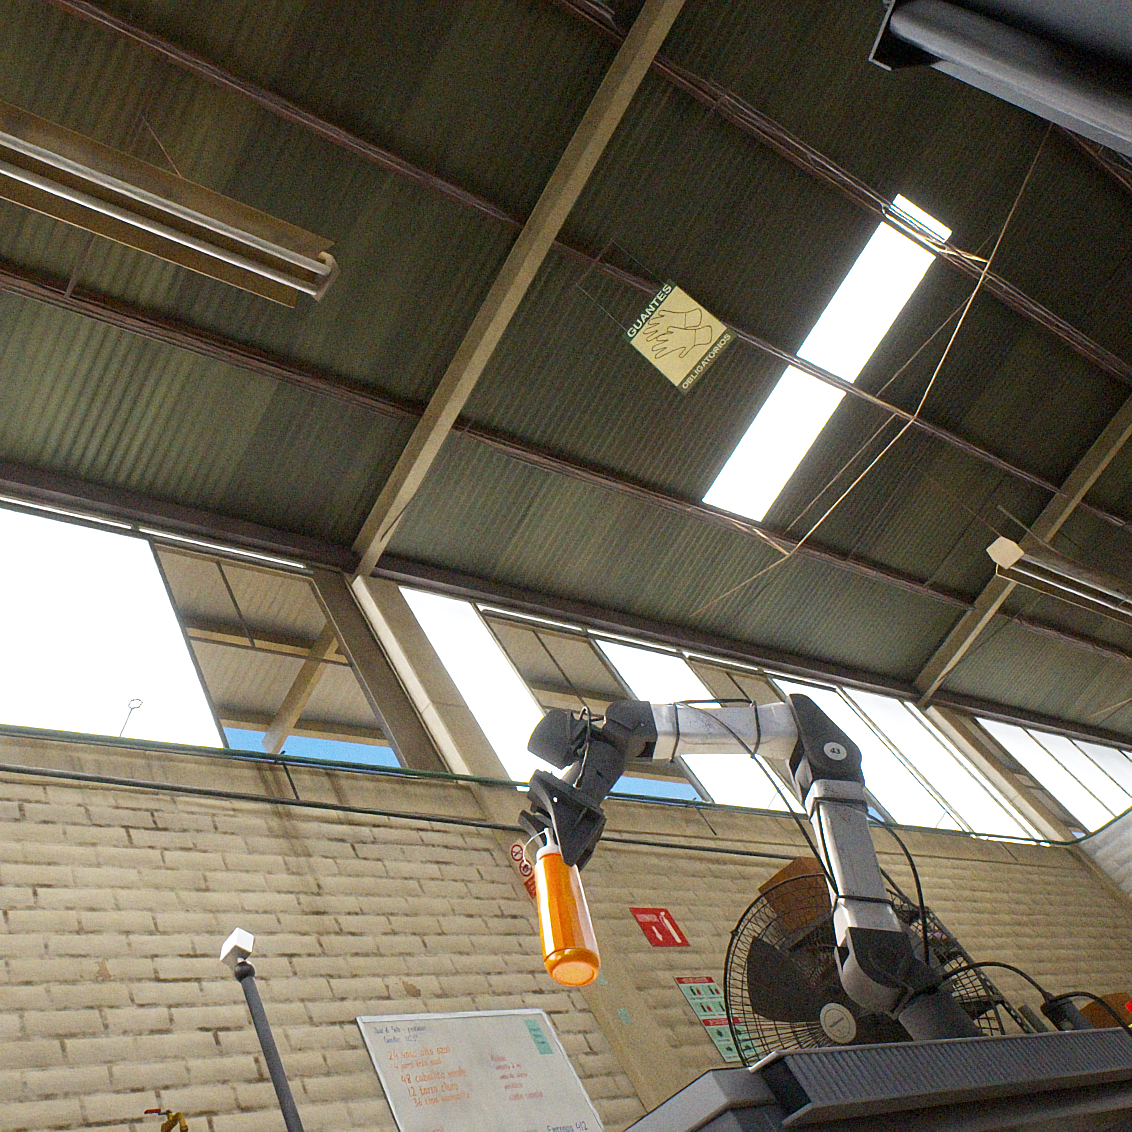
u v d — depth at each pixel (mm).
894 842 7376
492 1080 3987
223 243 4134
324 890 4338
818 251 7141
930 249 7523
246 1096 3451
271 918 4082
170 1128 3204
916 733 9562
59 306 4991
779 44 6240
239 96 5130
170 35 4911
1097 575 8038
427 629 6590
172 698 4840
